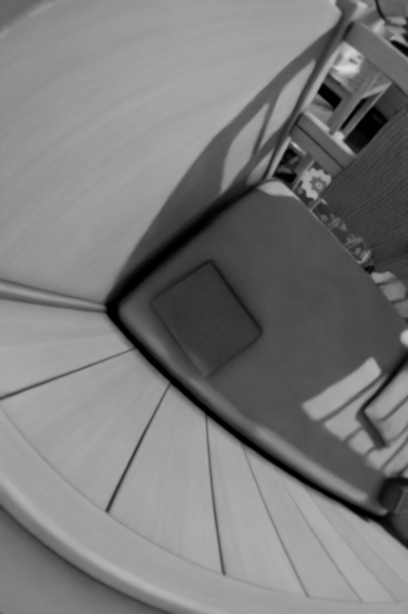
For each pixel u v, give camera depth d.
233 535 0.173
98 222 0.272
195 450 0.310
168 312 0.474
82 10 0.065
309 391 0.549
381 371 0.620
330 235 0.648
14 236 0.160
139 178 0.275
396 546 0.385
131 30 0.103
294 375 0.546
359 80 0.674
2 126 0.085
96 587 0.055
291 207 0.627
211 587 0.087
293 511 0.322
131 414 0.258
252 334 0.514
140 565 0.076
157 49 0.135
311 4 0.177
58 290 0.292
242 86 0.264
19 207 0.145
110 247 0.345
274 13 0.168
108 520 0.094
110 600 0.052
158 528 0.123
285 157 1.243
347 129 1.084
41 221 0.182
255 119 0.372
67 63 0.091
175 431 0.317
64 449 0.123
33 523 0.055
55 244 0.225
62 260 0.257
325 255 0.626
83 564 0.056
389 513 0.572
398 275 0.596
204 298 0.499
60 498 0.081
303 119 0.461
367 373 0.601
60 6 0.053
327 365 0.575
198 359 0.476
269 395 0.523
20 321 0.185
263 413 0.512
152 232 0.436
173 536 0.125
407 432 0.607
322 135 0.463
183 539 0.128
